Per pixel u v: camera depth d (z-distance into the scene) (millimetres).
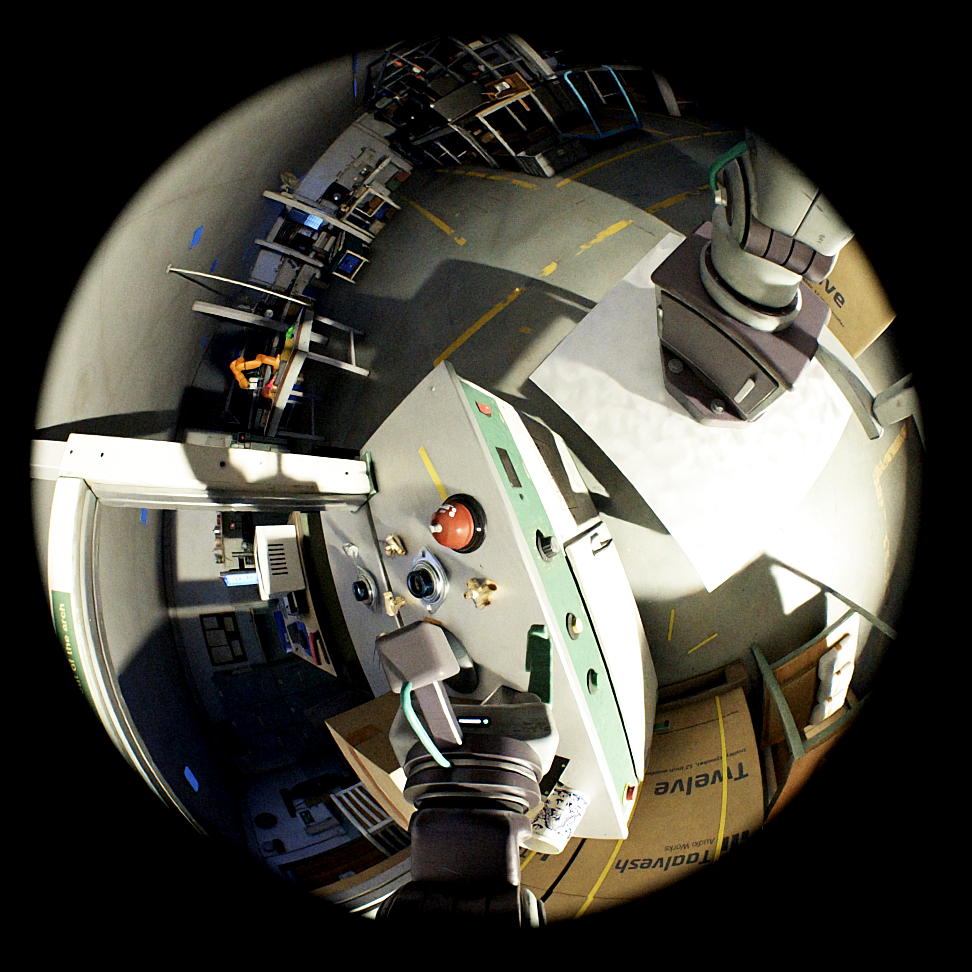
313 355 1615
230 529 2490
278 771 1030
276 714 1490
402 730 83
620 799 163
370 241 2913
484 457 337
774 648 373
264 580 704
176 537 1721
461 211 1567
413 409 432
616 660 367
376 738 231
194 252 648
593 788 172
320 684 2164
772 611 430
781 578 432
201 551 1996
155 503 169
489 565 322
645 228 706
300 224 3333
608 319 404
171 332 1019
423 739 57
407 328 1783
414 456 421
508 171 1250
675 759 283
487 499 329
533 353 1124
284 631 1315
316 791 894
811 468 169
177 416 1992
